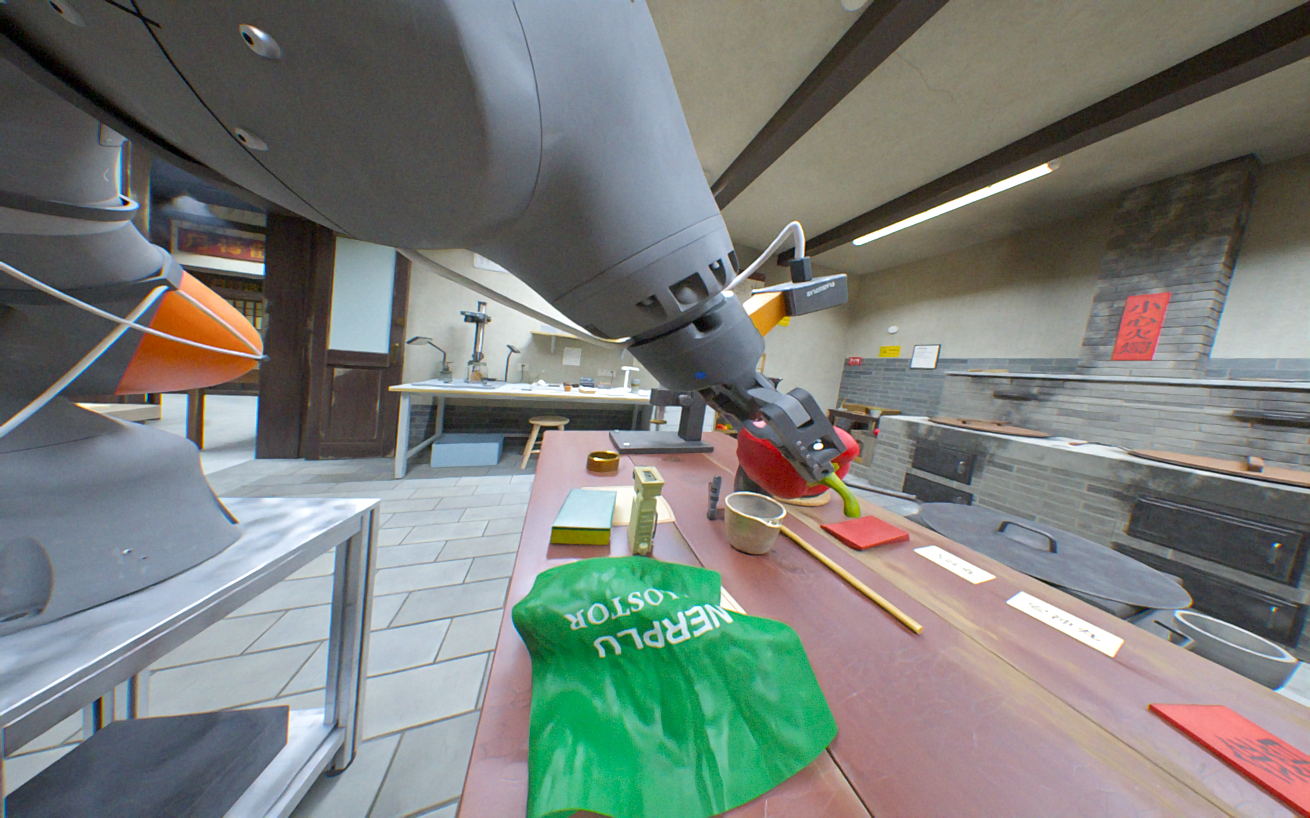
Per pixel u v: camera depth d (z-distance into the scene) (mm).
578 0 71
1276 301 1561
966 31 1138
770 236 2952
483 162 72
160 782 418
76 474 306
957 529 691
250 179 81
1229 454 1526
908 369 3175
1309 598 1032
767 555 370
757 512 421
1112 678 243
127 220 269
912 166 1856
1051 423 2081
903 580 344
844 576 336
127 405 737
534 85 71
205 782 421
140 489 340
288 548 415
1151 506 1311
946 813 158
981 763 180
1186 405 1642
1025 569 553
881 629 273
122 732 465
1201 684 245
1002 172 1680
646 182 101
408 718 665
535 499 463
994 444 1805
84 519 309
